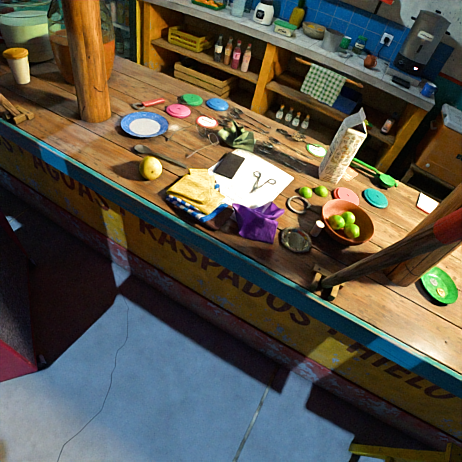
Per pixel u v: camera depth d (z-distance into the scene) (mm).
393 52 2299
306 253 808
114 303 1531
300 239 836
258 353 1508
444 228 271
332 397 1425
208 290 1356
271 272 748
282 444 1255
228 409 1314
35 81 1122
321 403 1398
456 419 1082
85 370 1300
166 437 1196
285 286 741
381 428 1360
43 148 892
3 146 1479
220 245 771
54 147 893
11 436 1073
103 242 1569
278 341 1341
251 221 794
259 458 1204
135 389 1294
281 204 912
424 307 766
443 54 2126
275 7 2506
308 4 2368
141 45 2878
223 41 2950
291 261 781
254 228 789
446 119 2056
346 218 869
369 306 736
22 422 1114
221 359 1455
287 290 747
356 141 889
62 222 1692
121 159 909
